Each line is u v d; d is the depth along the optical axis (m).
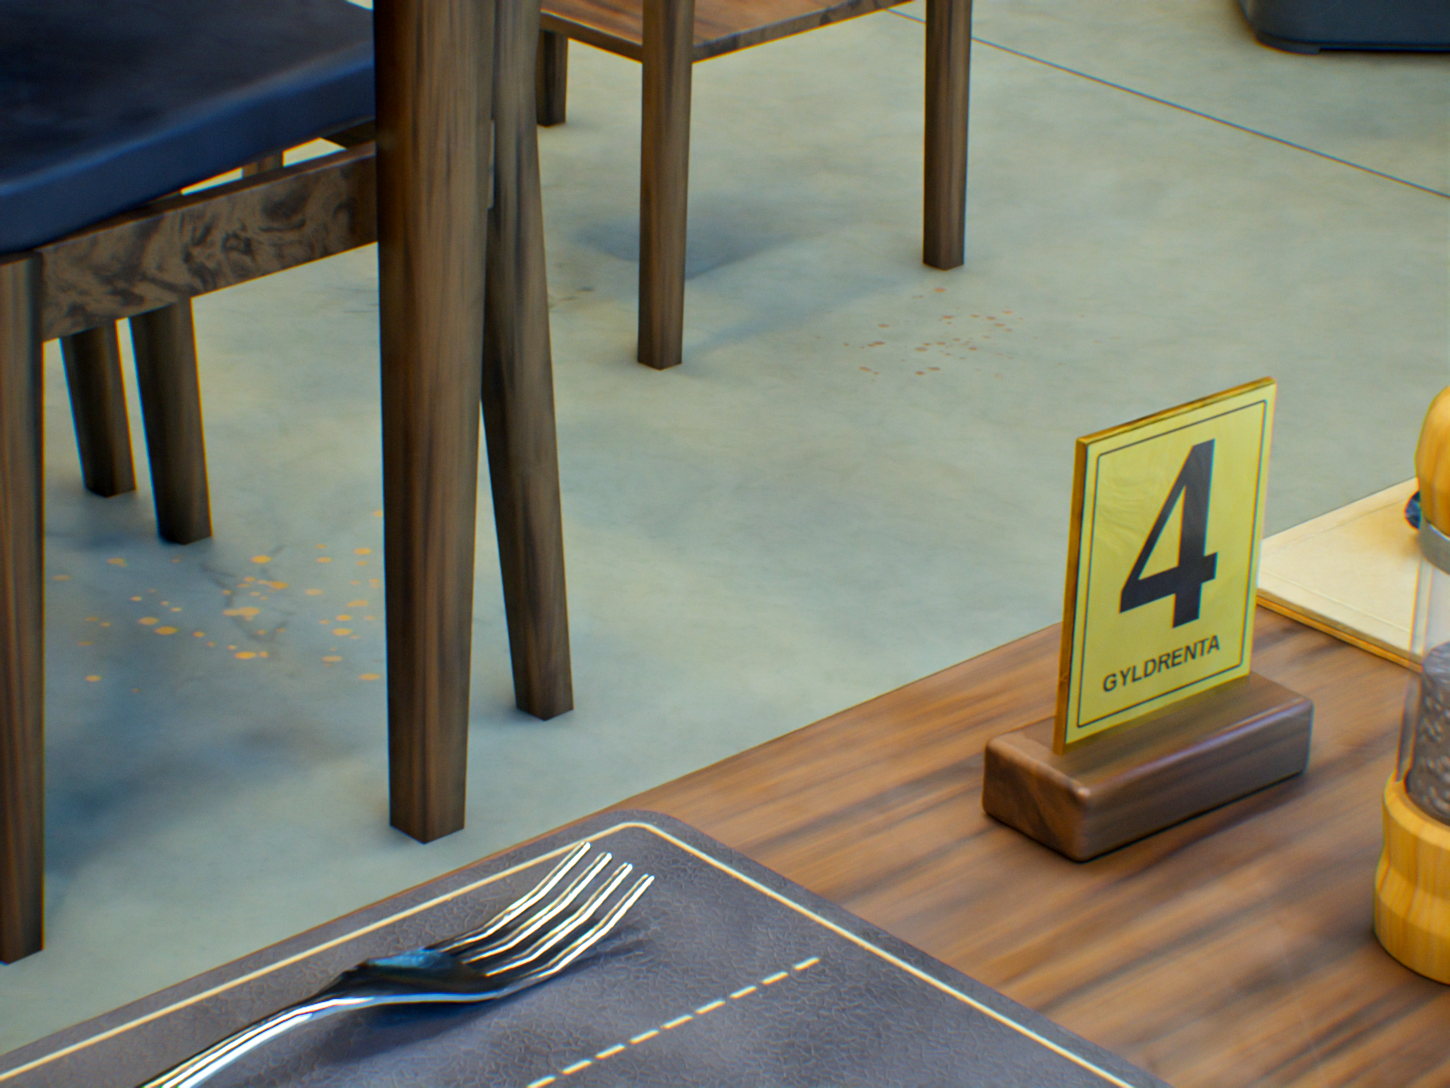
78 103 2.358
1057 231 3.586
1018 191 3.674
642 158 3.223
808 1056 0.892
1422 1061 0.910
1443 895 0.933
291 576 2.907
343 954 0.924
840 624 2.869
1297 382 3.296
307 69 2.438
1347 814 1.012
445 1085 0.877
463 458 2.480
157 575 2.900
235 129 2.390
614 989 0.914
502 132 2.529
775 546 2.981
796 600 2.901
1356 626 1.095
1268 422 0.999
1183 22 4.137
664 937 0.936
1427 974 0.941
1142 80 3.967
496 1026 0.899
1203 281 3.490
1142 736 1.000
